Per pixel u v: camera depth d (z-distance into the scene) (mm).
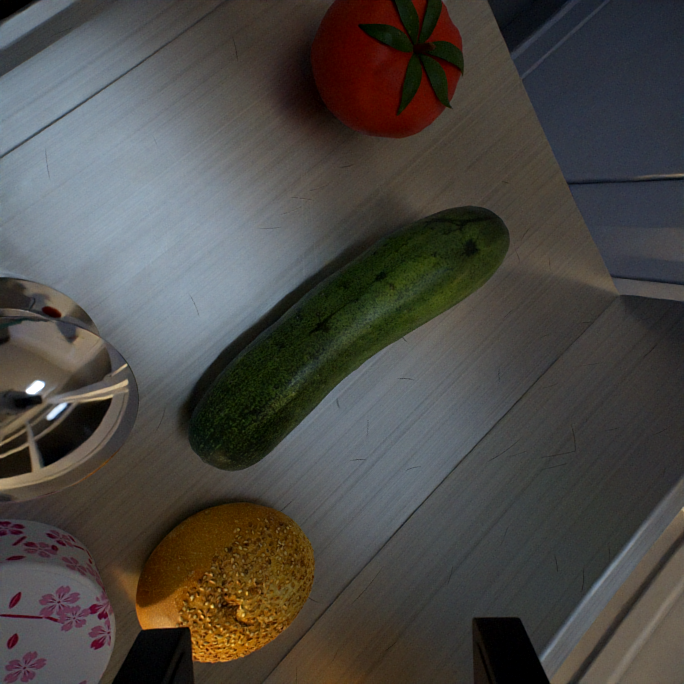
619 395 325
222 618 245
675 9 990
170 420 252
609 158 756
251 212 248
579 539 277
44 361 146
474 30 284
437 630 280
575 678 380
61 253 217
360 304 240
